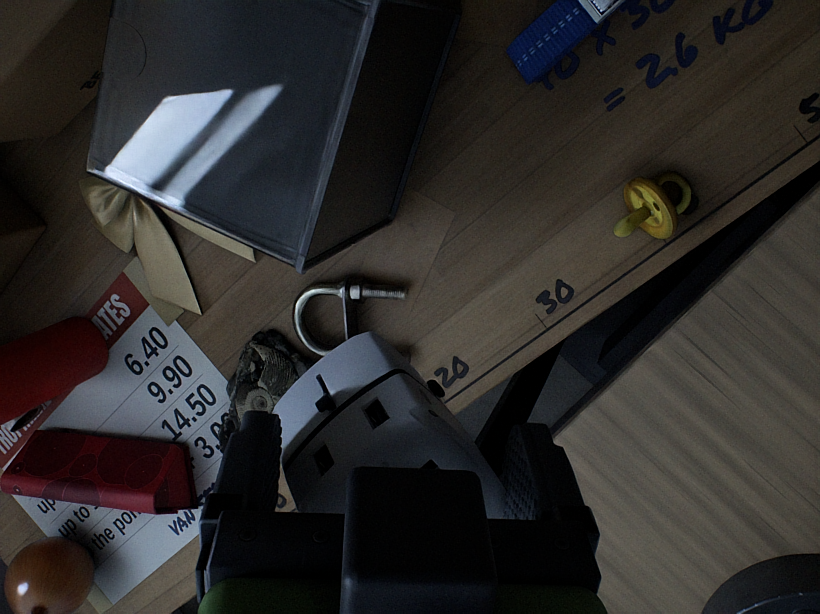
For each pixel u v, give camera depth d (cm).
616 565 60.3
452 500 17.4
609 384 56.7
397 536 16.2
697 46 46.3
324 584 17.6
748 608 52.9
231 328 63.1
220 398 65.4
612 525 59.4
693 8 45.8
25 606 69.4
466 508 17.2
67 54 51.6
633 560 59.7
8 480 68.6
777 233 49.8
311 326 60.5
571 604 17.8
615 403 56.6
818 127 45.5
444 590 15.4
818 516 54.1
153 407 68.1
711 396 54.1
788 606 51.9
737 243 110.2
